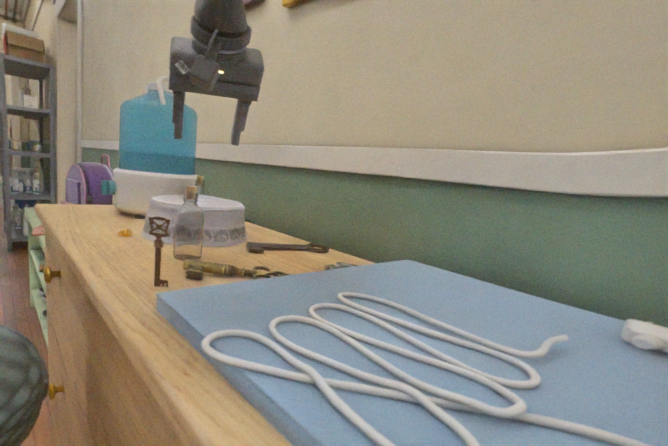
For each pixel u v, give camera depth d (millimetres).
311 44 740
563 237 425
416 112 566
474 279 482
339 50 682
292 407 200
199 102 1133
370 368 246
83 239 588
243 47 434
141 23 1521
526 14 450
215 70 385
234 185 992
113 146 1881
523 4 453
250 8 901
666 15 386
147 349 277
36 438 1305
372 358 253
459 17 508
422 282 451
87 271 438
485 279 495
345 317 326
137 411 346
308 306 344
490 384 230
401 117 587
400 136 590
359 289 405
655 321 384
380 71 614
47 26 3720
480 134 493
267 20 850
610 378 263
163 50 1343
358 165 647
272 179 858
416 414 202
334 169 692
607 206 398
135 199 802
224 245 623
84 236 608
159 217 395
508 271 472
